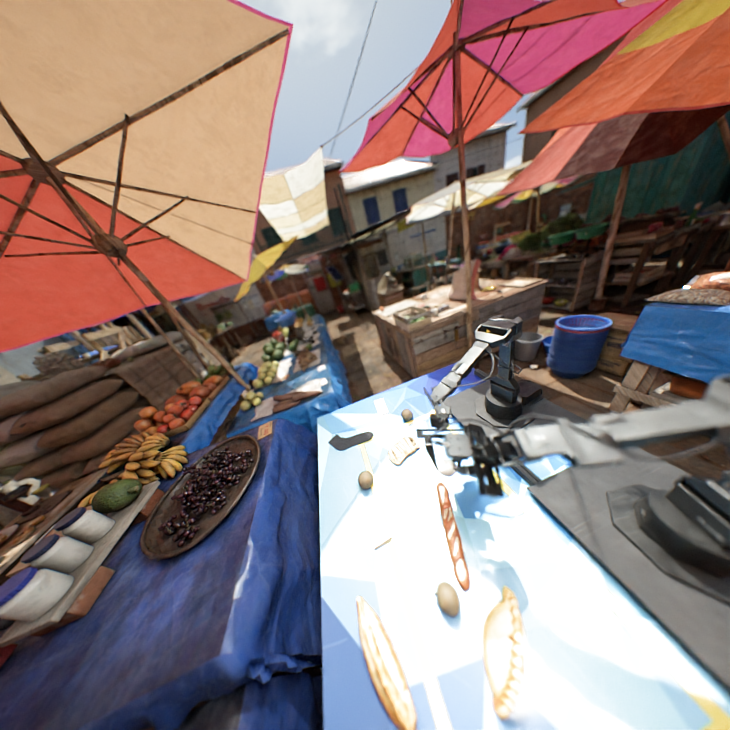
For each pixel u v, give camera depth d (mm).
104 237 970
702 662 315
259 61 888
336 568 566
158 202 1256
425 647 415
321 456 931
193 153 1093
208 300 7297
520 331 586
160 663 438
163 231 1436
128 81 779
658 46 1261
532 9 936
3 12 554
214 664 419
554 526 514
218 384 1781
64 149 911
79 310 1400
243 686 448
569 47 1187
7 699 458
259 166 1264
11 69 650
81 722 399
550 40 1173
